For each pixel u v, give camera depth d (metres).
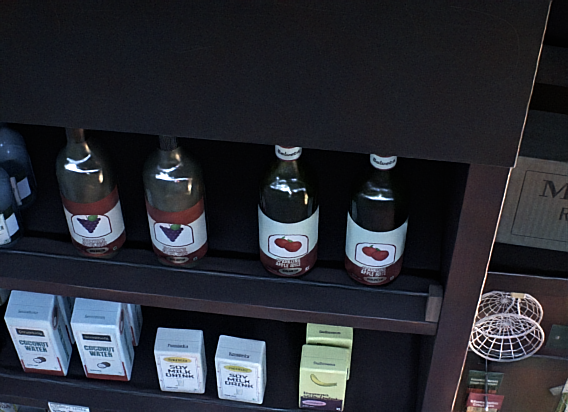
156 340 1.411
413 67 0.886
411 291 1.177
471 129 0.932
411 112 0.926
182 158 1.138
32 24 0.899
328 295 1.226
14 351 1.519
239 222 1.296
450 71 0.884
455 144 0.949
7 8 0.888
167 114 0.965
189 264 1.242
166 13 0.873
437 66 0.881
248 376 1.413
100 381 1.489
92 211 1.185
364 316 1.208
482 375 1.874
